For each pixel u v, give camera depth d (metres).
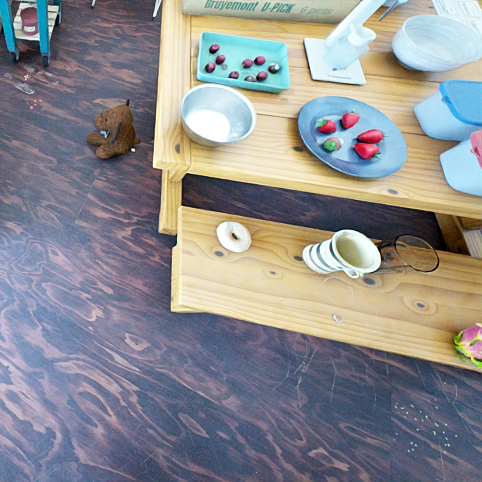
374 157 0.605
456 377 1.043
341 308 0.766
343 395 1.038
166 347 1.129
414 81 0.703
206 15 0.839
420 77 0.707
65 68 1.776
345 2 0.747
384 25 0.785
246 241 0.828
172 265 1.246
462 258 0.802
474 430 0.980
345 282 0.792
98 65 1.772
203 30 0.814
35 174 1.479
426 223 1.274
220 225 0.860
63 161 1.503
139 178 1.439
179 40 0.803
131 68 1.747
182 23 0.830
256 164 0.632
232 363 1.096
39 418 1.057
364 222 1.290
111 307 1.200
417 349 0.720
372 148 0.597
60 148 1.537
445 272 0.789
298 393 1.048
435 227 1.265
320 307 0.770
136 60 1.773
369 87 0.702
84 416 1.052
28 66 1.799
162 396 1.065
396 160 0.599
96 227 1.346
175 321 1.166
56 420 1.052
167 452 0.998
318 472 0.957
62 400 1.076
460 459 0.952
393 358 1.076
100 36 1.878
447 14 0.789
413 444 0.974
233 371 1.086
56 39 1.888
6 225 1.373
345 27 0.698
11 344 1.162
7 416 1.064
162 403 1.056
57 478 0.985
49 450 1.017
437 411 1.006
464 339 0.702
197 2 0.810
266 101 0.701
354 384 1.050
